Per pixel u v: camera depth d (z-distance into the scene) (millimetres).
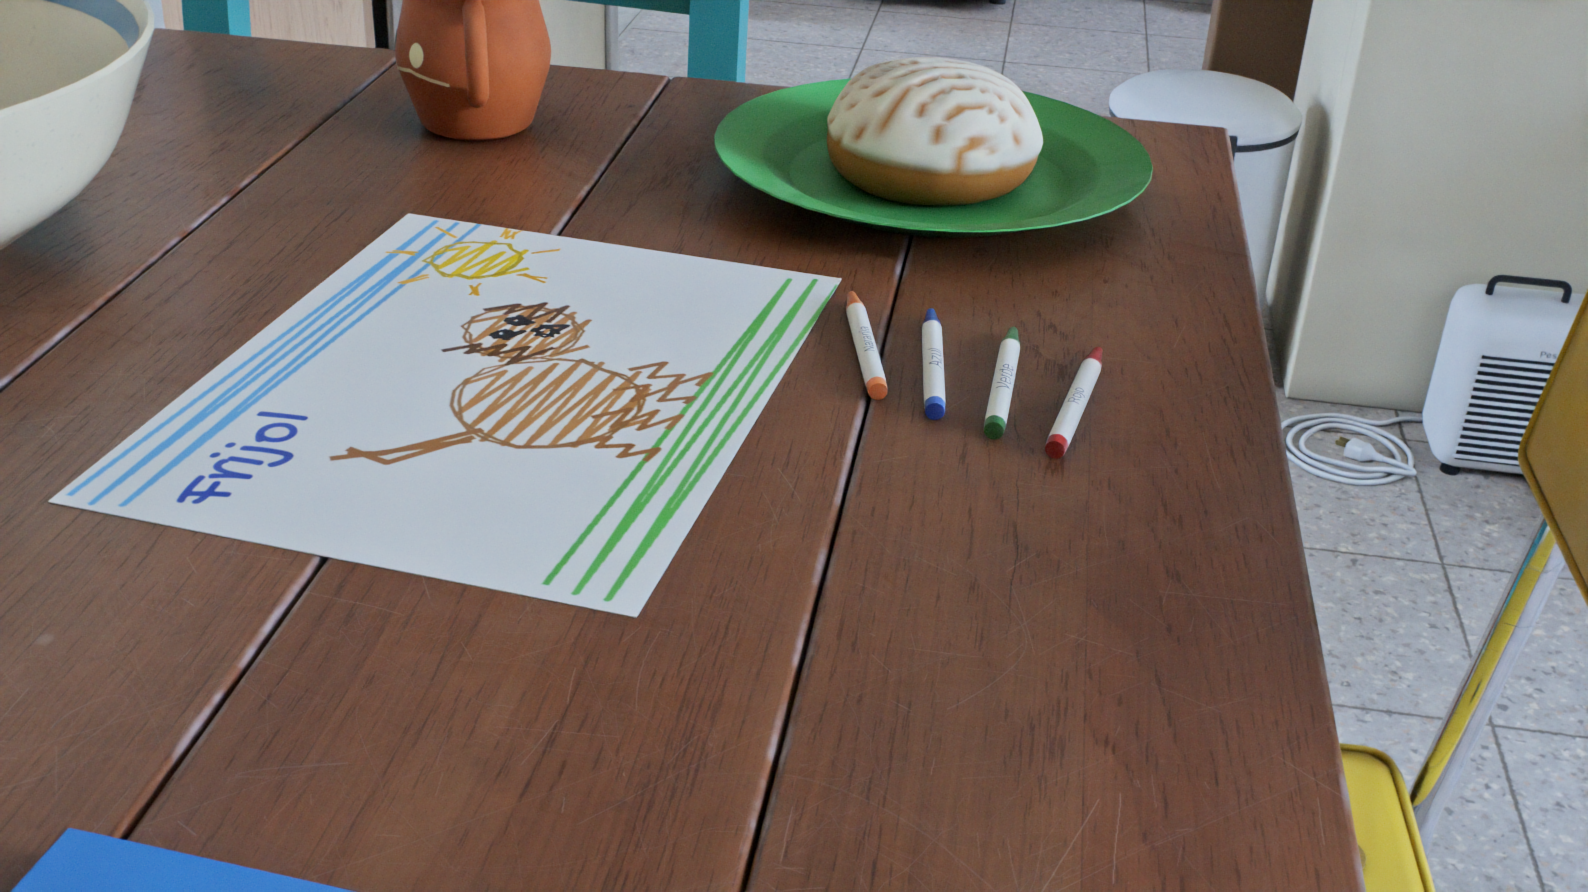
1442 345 2183
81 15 813
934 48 3679
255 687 516
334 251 794
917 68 867
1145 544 607
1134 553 602
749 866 468
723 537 599
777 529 605
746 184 889
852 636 552
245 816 468
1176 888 460
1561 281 2103
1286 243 2496
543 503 612
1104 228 859
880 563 589
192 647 532
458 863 456
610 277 781
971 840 473
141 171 868
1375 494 2136
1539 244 2189
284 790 478
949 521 615
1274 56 2846
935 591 576
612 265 792
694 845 466
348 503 606
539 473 630
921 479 639
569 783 486
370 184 866
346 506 605
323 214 830
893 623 559
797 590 573
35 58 830
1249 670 546
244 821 467
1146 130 989
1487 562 2012
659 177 892
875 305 769
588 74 1033
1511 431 2127
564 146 925
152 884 430
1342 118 2163
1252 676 543
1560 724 1753
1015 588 580
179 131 919
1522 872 1562
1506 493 2152
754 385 697
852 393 695
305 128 932
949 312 766
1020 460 654
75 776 479
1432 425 2186
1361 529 2063
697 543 595
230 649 532
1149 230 859
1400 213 2198
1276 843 477
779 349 726
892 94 850
